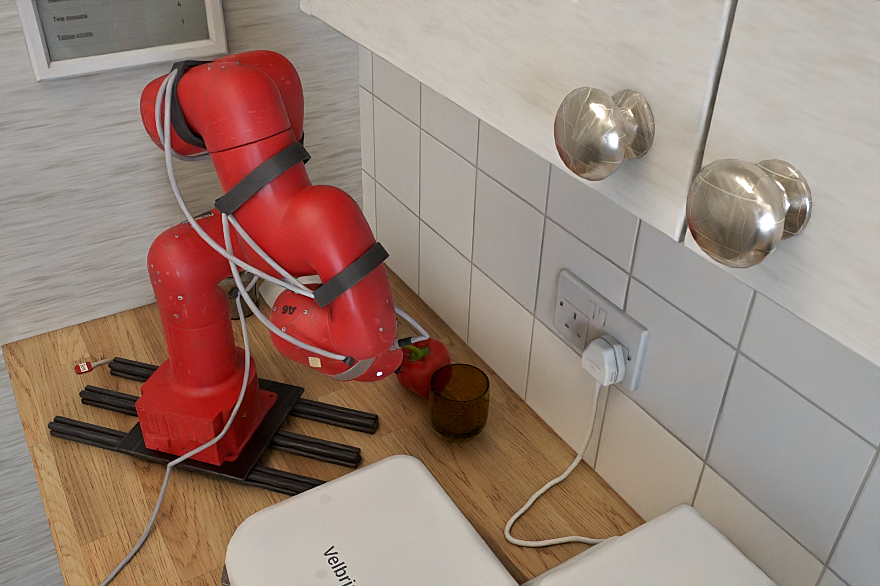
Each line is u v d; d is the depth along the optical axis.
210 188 1.283
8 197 1.130
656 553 0.712
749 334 0.755
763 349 0.745
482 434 1.097
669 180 0.352
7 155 1.102
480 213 1.111
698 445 0.859
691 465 0.878
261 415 1.071
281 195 0.734
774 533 0.799
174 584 0.893
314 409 1.099
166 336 0.968
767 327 0.734
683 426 0.871
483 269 1.147
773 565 0.813
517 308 1.097
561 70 0.394
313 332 0.768
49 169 1.140
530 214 1.008
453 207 1.172
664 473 0.923
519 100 0.430
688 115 0.332
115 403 1.104
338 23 0.596
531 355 1.100
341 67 1.298
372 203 1.417
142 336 1.254
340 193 0.742
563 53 0.389
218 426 0.978
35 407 1.118
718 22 0.307
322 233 0.724
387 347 0.782
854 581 0.729
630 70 0.353
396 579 0.712
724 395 0.805
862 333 0.292
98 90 1.122
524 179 0.998
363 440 1.082
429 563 0.727
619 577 0.690
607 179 0.386
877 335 0.287
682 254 0.800
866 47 0.261
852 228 0.283
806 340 0.701
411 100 1.190
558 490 1.018
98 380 1.168
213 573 0.906
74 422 1.067
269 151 0.722
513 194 1.028
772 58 0.292
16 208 1.143
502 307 1.131
